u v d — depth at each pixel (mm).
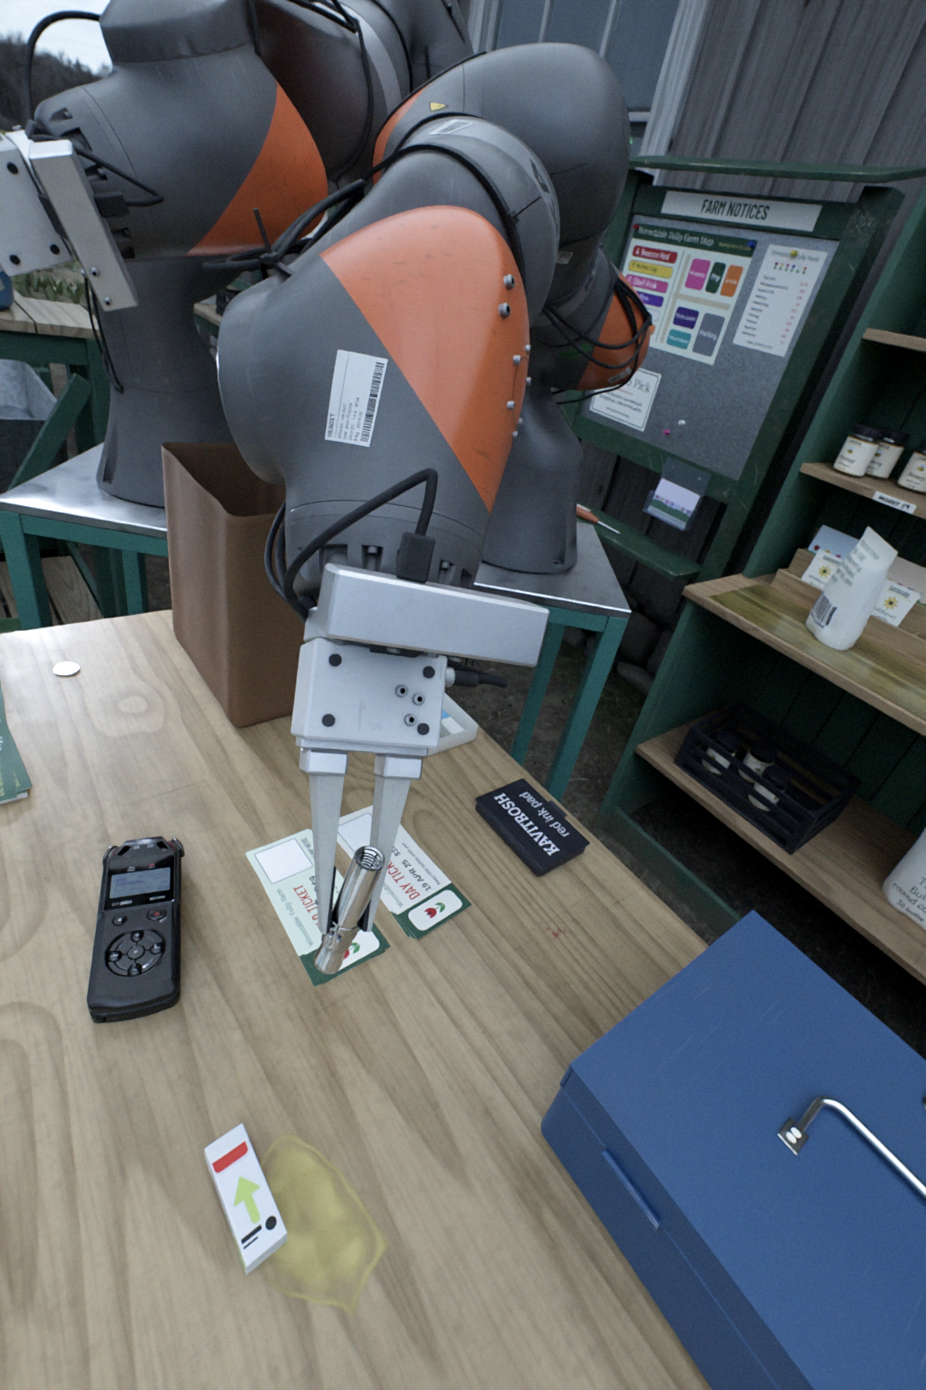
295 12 527
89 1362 309
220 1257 344
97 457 1136
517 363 317
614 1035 395
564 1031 481
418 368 287
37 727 630
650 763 1738
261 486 767
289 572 265
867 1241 333
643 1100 366
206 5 447
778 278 1637
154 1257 340
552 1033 478
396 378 286
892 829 1676
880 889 1481
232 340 310
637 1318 357
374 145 570
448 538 303
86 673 711
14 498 941
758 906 1817
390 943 513
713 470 1878
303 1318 332
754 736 1919
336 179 629
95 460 1123
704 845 1981
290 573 265
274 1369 317
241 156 487
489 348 299
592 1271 369
